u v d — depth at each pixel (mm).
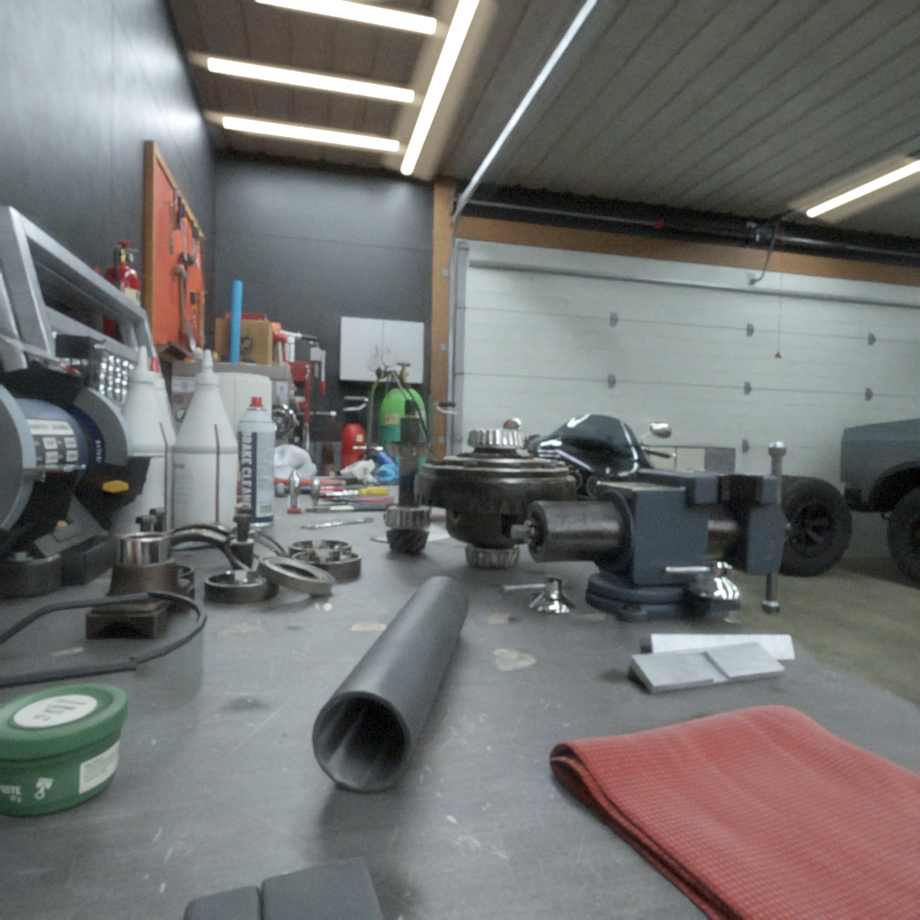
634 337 5273
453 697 386
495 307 4968
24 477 530
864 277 5877
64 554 637
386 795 279
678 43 3238
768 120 3946
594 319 5177
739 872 223
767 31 3102
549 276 5068
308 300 4707
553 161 4598
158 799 271
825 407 5770
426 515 875
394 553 865
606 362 5221
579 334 5151
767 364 5601
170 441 923
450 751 319
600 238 5216
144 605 482
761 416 5607
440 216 4883
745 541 609
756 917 202
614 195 5199
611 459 2732
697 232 5369
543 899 218
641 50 3277
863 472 5077
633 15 3011
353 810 267
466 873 230
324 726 290
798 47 3220
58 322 1193
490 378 4984
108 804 267
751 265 5576
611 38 3186
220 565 757
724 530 610
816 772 297
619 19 3042
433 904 214
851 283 5786
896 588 4676
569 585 697
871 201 5196
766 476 594
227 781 287
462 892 220
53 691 296
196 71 3568
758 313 5556
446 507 740
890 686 2730
